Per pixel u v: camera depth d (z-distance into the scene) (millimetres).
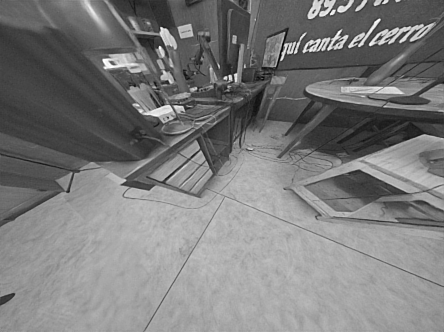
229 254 612
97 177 1152
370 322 429
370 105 442
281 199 822
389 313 440
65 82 148
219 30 542
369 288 489
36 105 130
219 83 551
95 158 270
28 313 512
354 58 941
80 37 159
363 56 914
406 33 761
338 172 441
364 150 1139
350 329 421
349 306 459
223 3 477
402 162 332
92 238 726
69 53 154
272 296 493
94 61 1039
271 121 1816
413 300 457
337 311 452
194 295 513
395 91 534
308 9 826
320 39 924
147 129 301
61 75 145
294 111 1560
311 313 454
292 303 475
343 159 1069
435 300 453
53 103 137
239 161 1164
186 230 717
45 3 134
